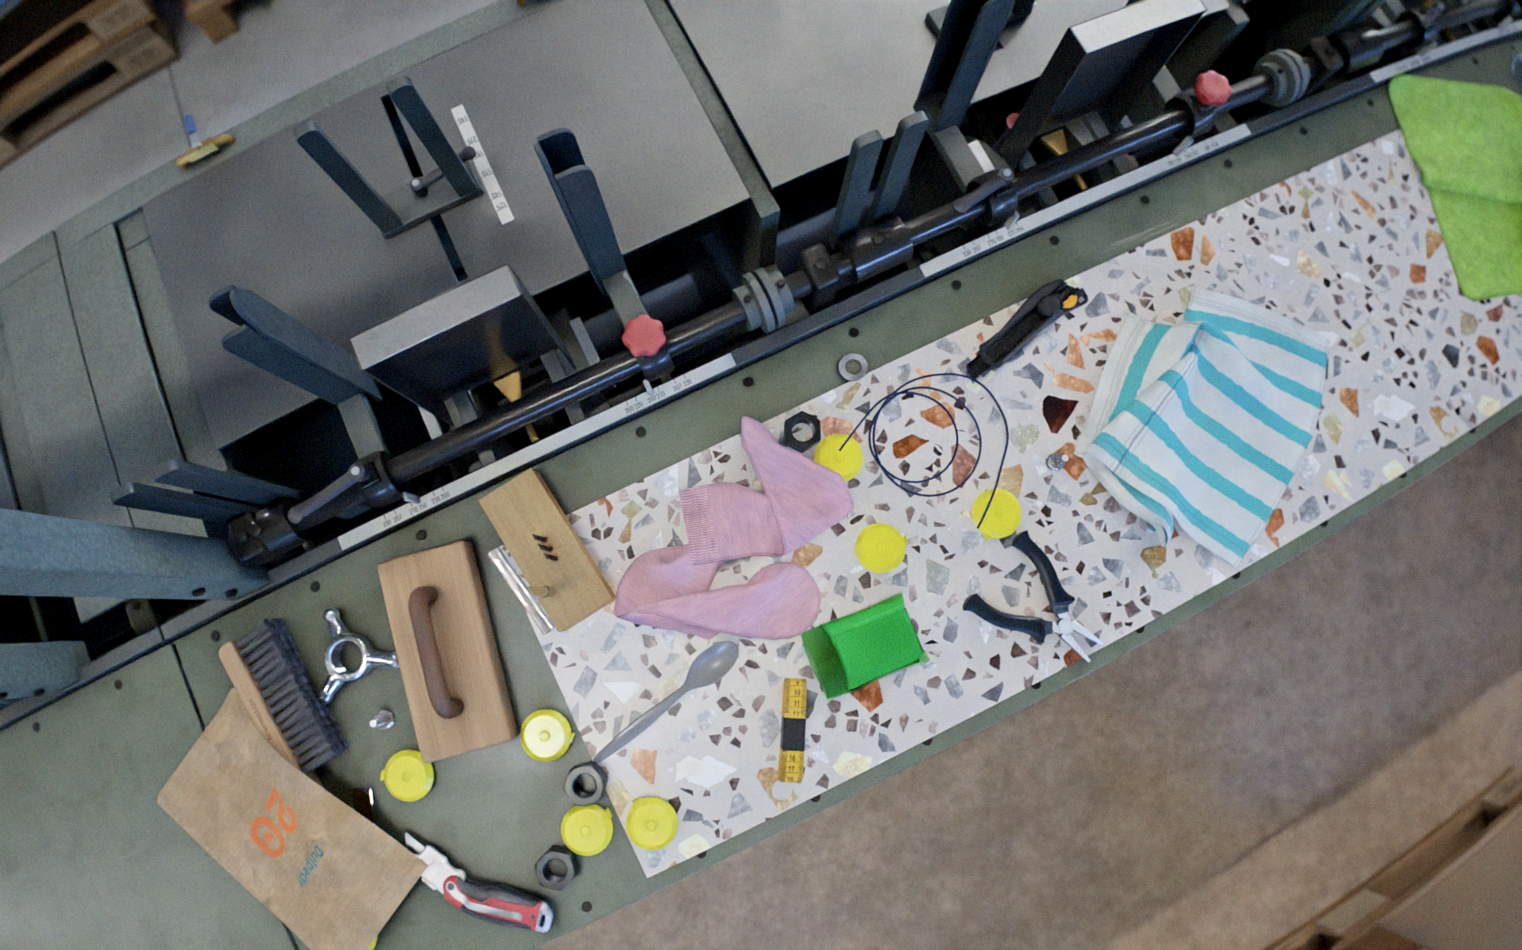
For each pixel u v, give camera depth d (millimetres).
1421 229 836
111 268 822
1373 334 817
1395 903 1455
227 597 739
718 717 759
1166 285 822
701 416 801
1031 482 792
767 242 906
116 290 819
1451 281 828
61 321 814
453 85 852
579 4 866
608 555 780
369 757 753
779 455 766
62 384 804
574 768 735
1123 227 832
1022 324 806
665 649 767
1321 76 806
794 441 777
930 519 786
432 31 862
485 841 743
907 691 763
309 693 742
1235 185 841
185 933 725
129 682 760
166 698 758
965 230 977
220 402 801
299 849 725
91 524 544
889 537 770
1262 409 797
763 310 743
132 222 838
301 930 724
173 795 743
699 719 759
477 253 824
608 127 844
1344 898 1569
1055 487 791
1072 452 796
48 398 801
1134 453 780
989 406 802
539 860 723
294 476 947
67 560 504
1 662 654
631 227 828
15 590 483
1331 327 818
